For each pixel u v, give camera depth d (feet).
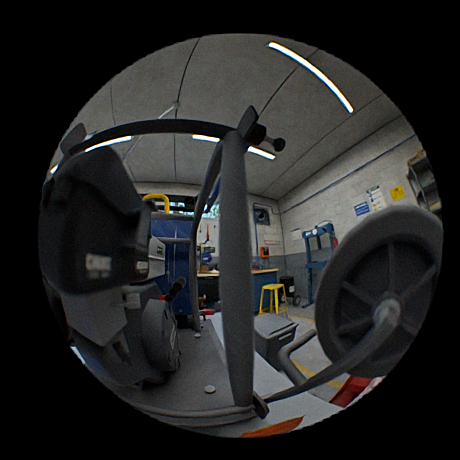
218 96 2.475
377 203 3.201
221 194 0.313
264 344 1.814
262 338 1.916
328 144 4.452
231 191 0.299
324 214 6.926
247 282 0.256
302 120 3.435
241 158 0.345
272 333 1.886
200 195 0.854
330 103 1.797
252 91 2.276
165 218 1.009
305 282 8.039
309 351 2.120
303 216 8.804
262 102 2.831
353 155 3.970
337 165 5.377
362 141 2.881
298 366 1.599
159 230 1.237
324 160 5.867
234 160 0.328
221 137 0.408
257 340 2.086
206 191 0.815
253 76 1.479
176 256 1.258
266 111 3.312
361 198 4.193
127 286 0.396
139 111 1.792
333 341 0.166
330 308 0.221
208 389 0.237
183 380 0.277
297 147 5.337
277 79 1.479
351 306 0.185
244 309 0.235
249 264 0.271
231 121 3.933
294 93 2.023
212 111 3.245
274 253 10.208
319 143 4.613
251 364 0.196
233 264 0.256
